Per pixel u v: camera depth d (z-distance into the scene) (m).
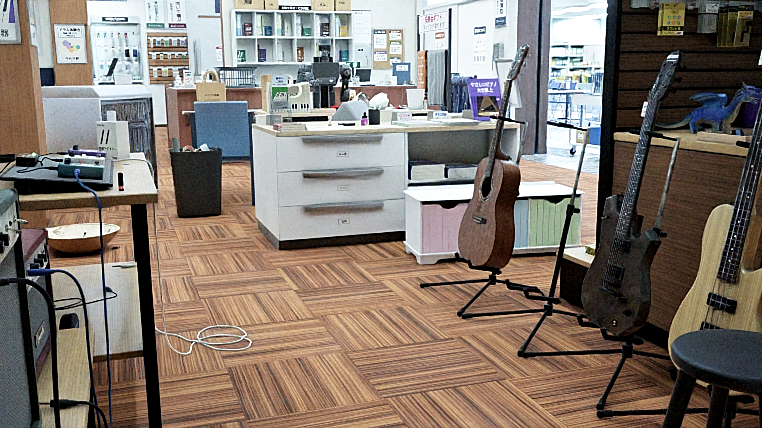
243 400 2.439
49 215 5.072
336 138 4.435
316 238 4.596
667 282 2.796
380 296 3.570
